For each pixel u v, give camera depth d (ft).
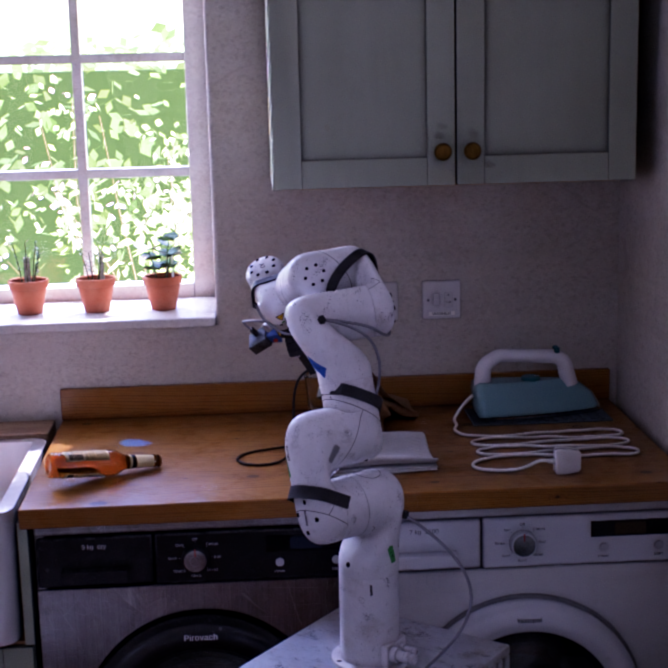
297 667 7.141
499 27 8.681
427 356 10.082
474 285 9.995
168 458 8.945
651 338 9.266
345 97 8.705
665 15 8.690
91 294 10.030
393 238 9.885
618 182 9.910
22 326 9.751
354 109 8.724
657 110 8.930
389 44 8.656
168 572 8.311
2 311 10.247
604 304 10.087
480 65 8.695
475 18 8.634
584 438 9.109
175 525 8.260
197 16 10.243
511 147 8.840
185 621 8.296
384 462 8.527
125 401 9.935
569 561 8.470
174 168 10.501
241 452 9.039
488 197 9.870
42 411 9.974
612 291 10.072
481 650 7.290
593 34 8.729
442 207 9.863
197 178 10.486
